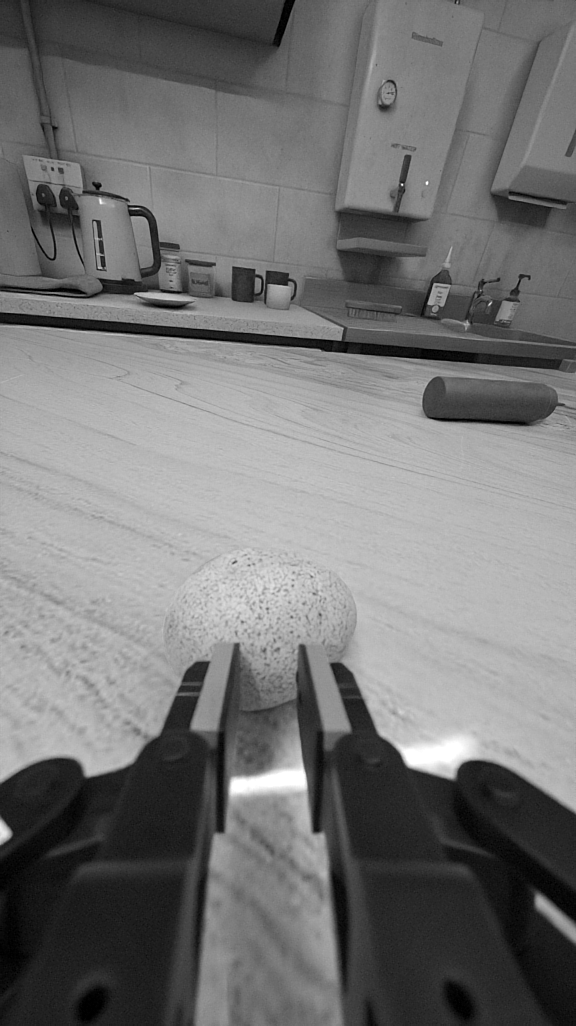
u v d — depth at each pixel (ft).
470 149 3.772
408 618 0.610
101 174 3.456
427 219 3.751
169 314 2.599
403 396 1.813
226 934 0.303
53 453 0.963
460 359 3.704
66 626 0.531
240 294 3.828
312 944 0.303
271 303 3.551
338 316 3.565
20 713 0.428
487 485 1.064
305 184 3.730
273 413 1.405
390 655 0.546
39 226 3.603
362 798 0.168
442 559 0.752
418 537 0.809
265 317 2.897
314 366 2.191
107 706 0.444
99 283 3.079
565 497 1.050
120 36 2.999
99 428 1.125
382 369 2.320
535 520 0.923
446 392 1.444
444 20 2.957
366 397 1.729
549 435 1.522
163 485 0.884
